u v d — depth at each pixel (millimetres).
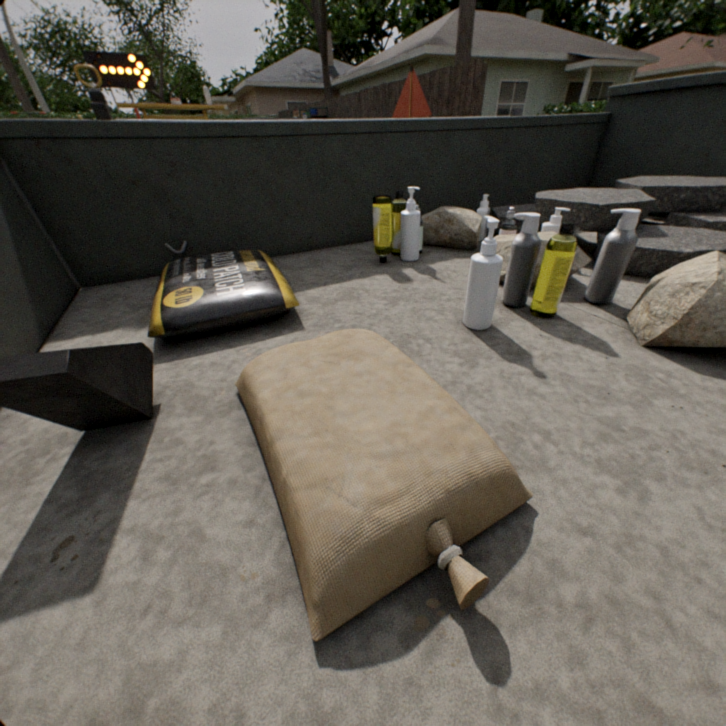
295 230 1254
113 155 937
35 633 319
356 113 8106
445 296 922
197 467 467
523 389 586
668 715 263
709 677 280
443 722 262
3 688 286
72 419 479
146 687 285
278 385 466
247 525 395
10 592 348
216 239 1149
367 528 307
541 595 328
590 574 343
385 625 312
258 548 373
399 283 1010
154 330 704
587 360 653
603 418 523
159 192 1018
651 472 440
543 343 709
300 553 321
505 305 866
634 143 1617
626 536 373
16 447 510
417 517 325
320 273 1102
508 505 379
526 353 679
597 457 462
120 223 1014
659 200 1281
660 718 262
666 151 1523
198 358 699
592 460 458
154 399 592
